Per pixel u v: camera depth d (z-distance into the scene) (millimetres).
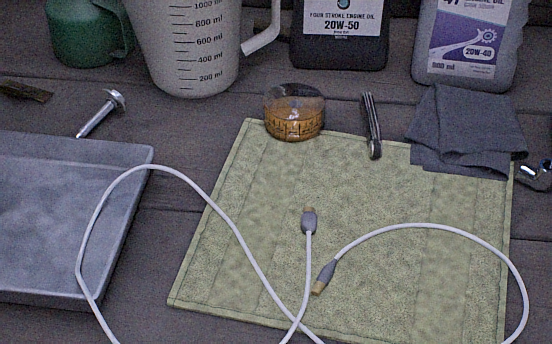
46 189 755
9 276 681
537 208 750
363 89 874
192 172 777
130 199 747
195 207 744
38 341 637
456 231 718
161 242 713
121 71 890
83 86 870
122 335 642
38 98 842
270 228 722
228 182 763
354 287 676
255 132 815
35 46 921
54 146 771
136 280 682
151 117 835
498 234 721
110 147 763
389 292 673
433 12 811
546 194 763
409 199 750
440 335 643
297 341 641
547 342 644
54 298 643
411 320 653
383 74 893
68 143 766
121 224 687
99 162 776
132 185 760
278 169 777
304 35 864
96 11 853
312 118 791
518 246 716
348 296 669
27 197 747
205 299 664
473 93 834
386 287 676
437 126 810
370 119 807
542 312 665
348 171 776
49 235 714
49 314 656
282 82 880
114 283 680
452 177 772
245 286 675
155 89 868
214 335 644
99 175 769
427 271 689
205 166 783
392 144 805
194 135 816
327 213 736
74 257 696
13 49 916
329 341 641
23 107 843
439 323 651
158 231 722
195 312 660
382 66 892
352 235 717
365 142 806
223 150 800
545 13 950
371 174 774
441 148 777
